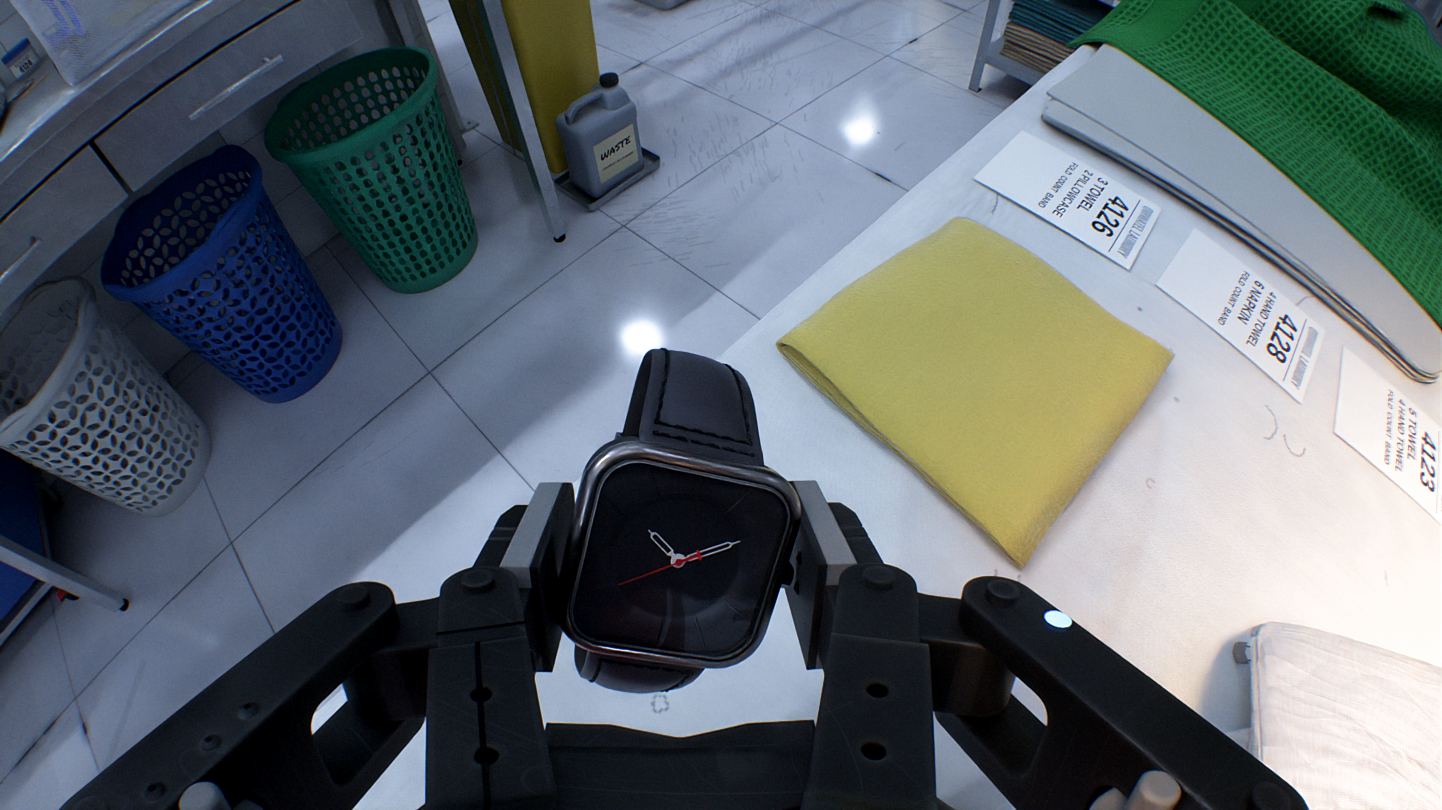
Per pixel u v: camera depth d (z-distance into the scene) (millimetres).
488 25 1034
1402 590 193
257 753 58
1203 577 215
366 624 79
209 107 726
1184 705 60
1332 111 338
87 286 936
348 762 77
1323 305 282
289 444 1298
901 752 54
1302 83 348
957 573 229
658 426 114
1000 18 2096
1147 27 416
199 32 676
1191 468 240
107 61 609
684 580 115
